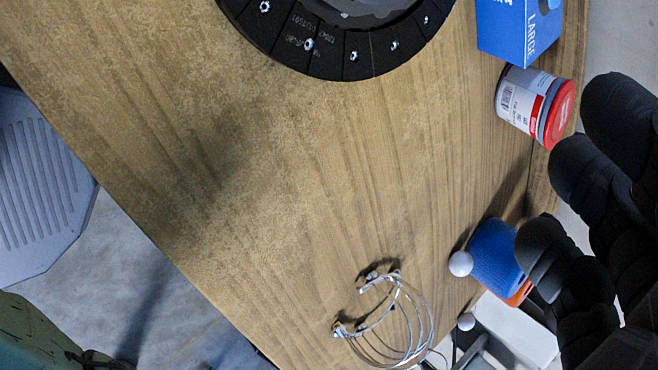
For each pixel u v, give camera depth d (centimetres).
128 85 23.8
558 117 44.1
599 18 41.0
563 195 9.0
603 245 8.0
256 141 31.7
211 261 35.5
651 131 5.1
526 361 132.0
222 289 38.1
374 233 48.2
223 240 35.0
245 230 35.9
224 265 36.6
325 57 29.1
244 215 35.0
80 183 90.0
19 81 19.7
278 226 38.0
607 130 6.2
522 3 32.6
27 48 19.0
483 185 61.1
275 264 40.6
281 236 39.0
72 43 20.4
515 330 108.3
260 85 29.3
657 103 5.3
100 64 22.1
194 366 194.7
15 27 17.9
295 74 30.4
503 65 47.5
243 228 35.7
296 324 48.7
